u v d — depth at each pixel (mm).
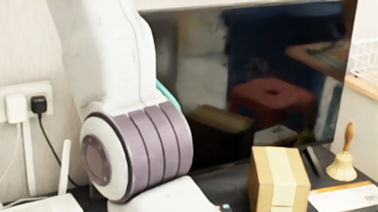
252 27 1198
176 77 1154
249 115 1301
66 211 1166
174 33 1108
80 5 416
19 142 1232
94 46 408
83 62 428
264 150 1283
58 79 1217
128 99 427
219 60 1191
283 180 1159
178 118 433
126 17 422
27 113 1175
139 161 402
